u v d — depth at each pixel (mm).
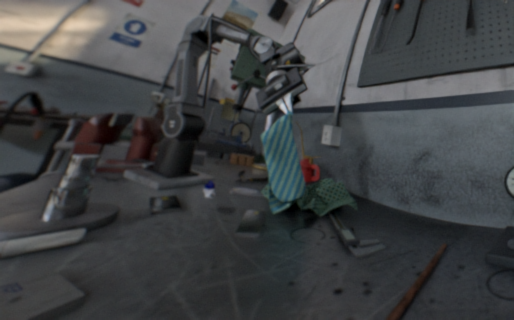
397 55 621
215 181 213
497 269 195
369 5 871
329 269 141
